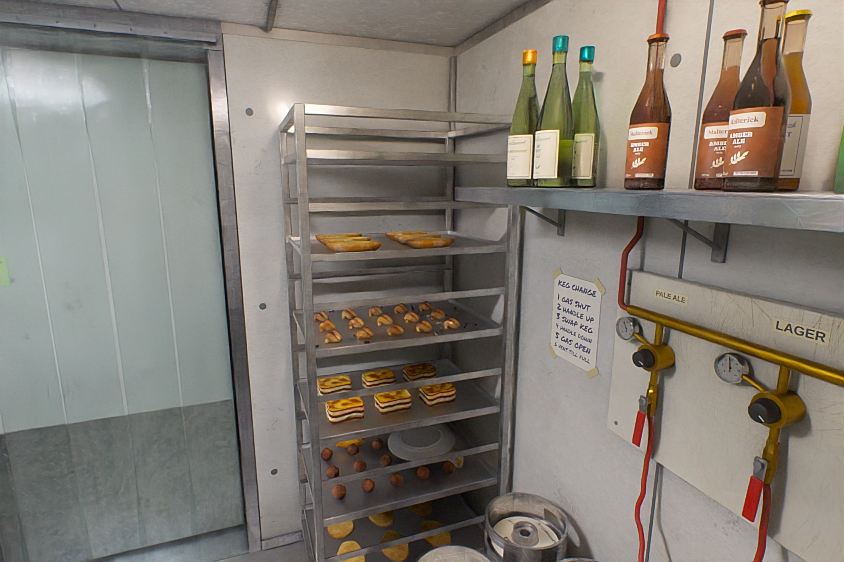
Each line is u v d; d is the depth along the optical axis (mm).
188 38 1504
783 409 720
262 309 1780
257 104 1641
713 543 933
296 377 1812
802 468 742
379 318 1625
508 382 1561
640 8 1007
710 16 862
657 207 640
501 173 1586
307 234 1237
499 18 1518
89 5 1412
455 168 1919
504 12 1464
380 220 1878
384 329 1579
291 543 2000
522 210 1483
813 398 721
